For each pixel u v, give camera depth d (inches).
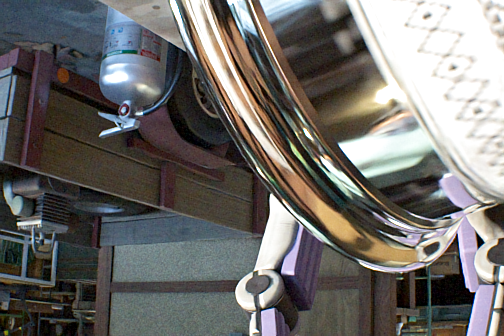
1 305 260.35
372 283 122.22
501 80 3.04
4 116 62.82
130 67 65.22
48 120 66.71
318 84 3.44
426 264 4.74
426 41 3.07
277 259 6.23
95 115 72.73
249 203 97.87
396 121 3.40
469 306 227.39
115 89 65.83
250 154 3.52
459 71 3.09
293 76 3.48
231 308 138.43
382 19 3.11
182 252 149.46
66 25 85.62
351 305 123.37
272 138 3.59
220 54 3.45
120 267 159.22
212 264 143.96
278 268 6.22
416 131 3.41
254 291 5.95
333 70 3.36
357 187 3.77
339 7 3.20
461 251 5.55
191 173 86.65
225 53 3.47
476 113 3.22
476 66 3.04
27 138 63.13
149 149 78.20
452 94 3.18
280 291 5.92
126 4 9.25
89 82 72.48
